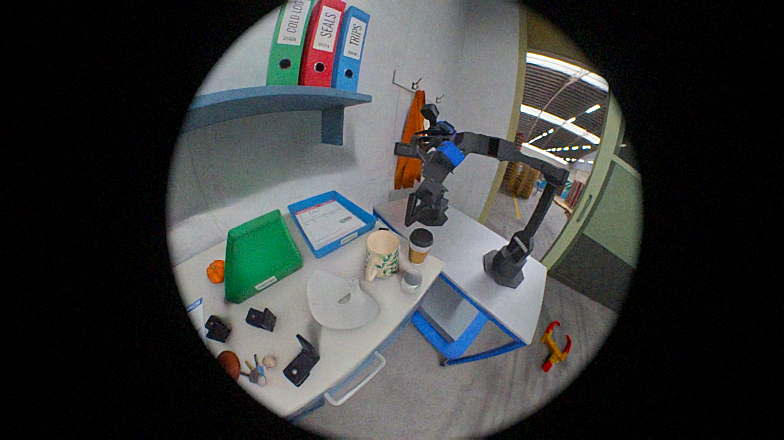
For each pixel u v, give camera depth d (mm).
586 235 877
